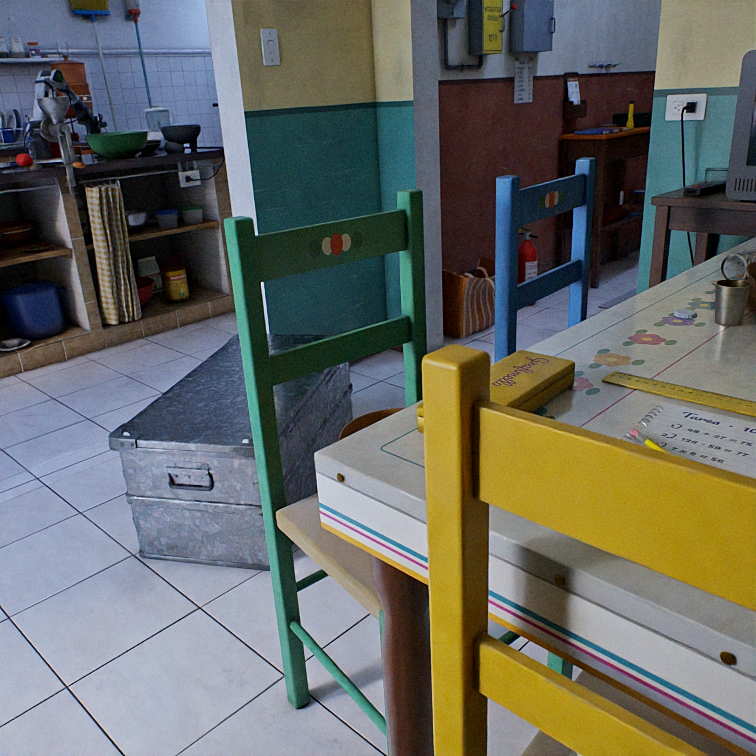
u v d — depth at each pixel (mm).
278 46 2467
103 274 3342
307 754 1270
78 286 3334
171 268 3805
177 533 1792
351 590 1014
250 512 1705
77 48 5125
